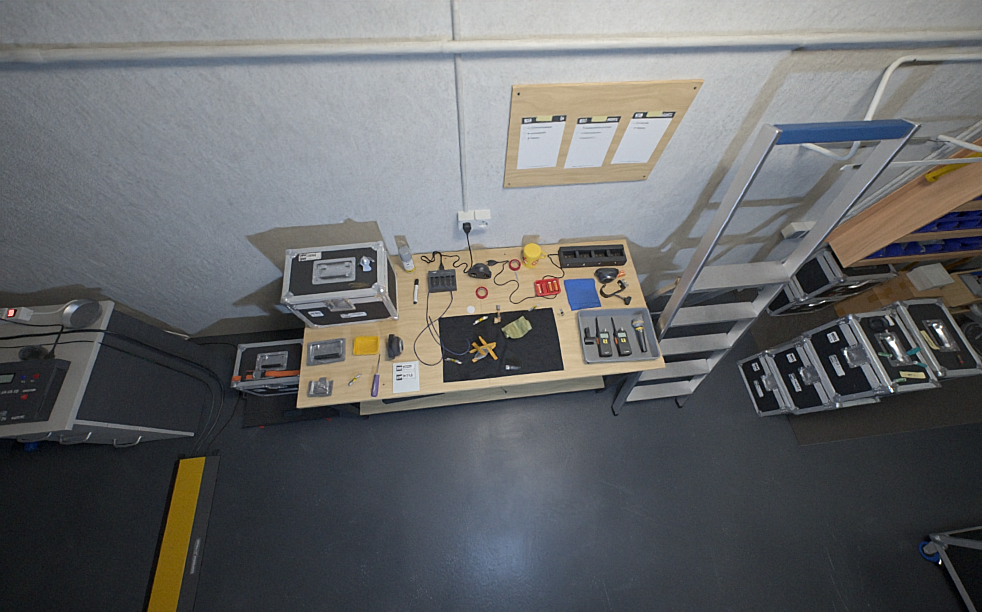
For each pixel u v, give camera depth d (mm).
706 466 2154
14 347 1512
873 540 2035
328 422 2152
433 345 1546
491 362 1527
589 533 1982
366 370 1488
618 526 2002
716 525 2028
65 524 1884
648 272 2237
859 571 1970
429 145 1172
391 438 2133
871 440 2264
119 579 1801
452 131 1133
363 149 1156
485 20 861
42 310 1588
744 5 898
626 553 1951
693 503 2068
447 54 898
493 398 2060
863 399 1790
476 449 2131
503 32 889
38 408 1371
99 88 898
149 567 1827
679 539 1991
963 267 2826
